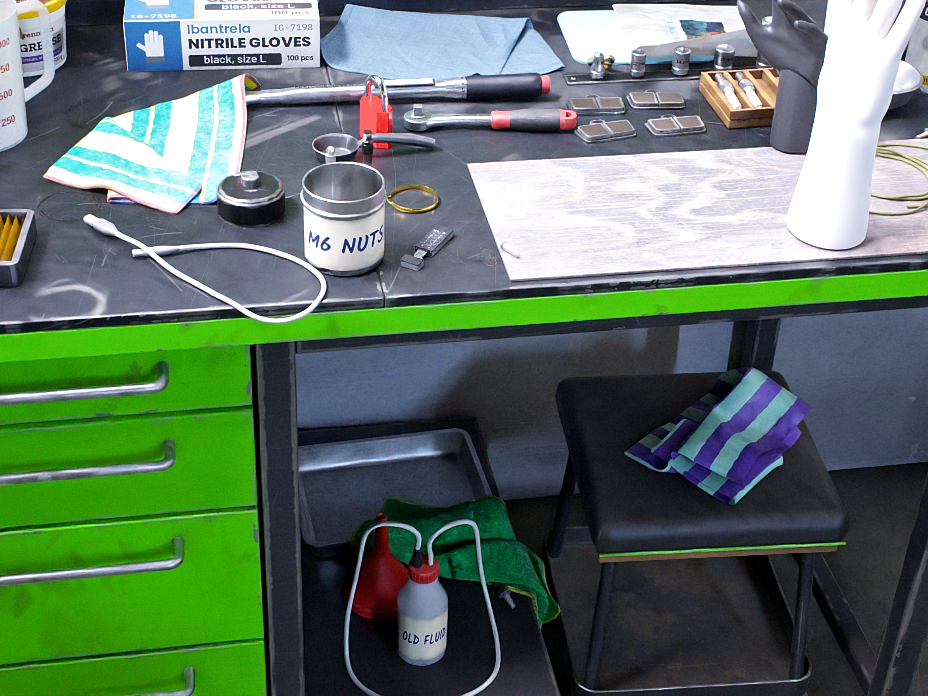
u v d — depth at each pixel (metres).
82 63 1.929
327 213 1.522
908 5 1.480
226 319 1.518
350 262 1.552
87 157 1.717
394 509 2.297
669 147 1.808
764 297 1.618
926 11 2.149
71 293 1.521
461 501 2.323
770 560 2.338
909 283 1.642
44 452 1.607
